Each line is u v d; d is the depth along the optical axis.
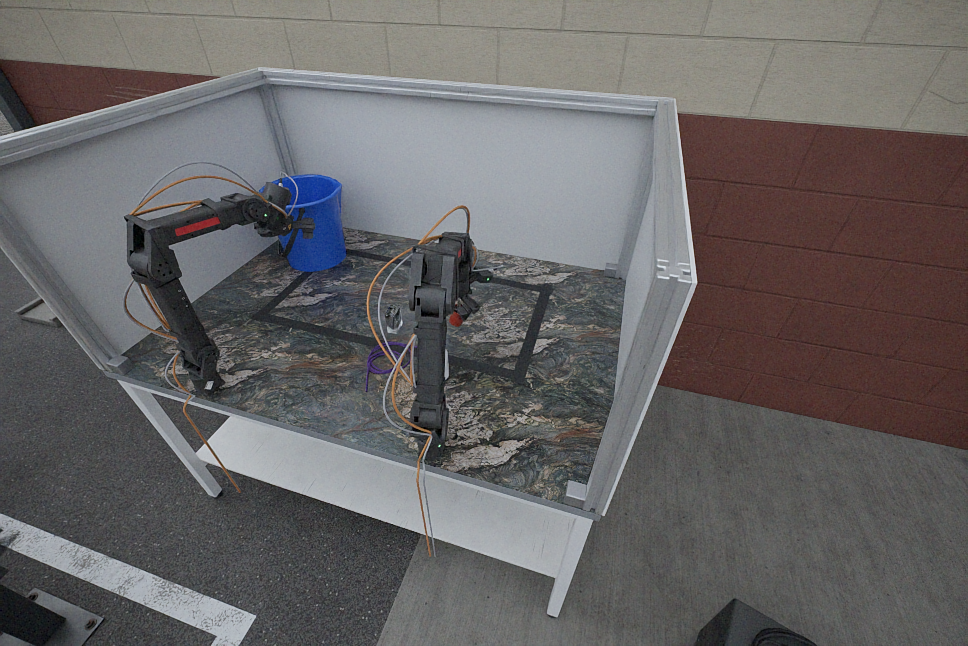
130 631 1.337
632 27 1.288
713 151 1.429
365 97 1.461
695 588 1.437
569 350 1.268
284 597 1.410
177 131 1.272
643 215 1.381
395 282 1.529
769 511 1.639
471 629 1.345
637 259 1.274
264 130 1.579
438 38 1.457
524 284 1.524
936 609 1.393
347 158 1.627
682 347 1.946
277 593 1.419
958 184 1.295
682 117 1.394
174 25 1.699
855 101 1.245
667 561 1.501
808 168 1.381
